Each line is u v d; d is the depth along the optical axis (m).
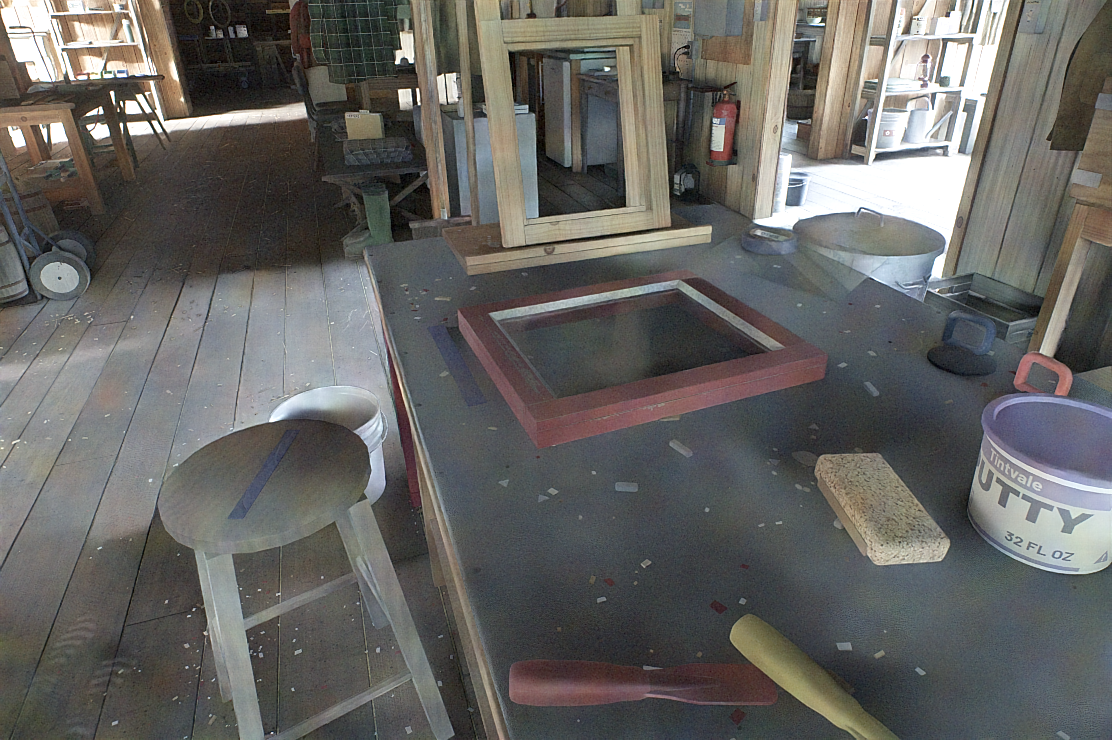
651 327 1.009
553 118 5.809
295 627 1.634
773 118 4.171
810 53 10.462
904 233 2.170
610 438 0.760
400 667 1.529
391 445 2.293
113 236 4.472
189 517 1.042
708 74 4.659
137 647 1.591
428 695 1.318
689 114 4.946
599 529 0.631
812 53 10.421
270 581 1.766
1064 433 0.574
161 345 3.012
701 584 0.569
